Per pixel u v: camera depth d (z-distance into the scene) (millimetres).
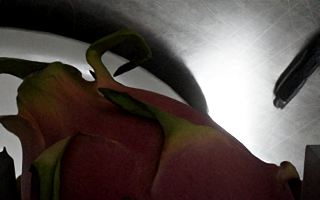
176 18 308
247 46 323
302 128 381
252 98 358
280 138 391
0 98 356
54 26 314
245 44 321
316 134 386
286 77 337
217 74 342
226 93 355
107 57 309
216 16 306
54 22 312
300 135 387
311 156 131
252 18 306
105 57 309
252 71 339
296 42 319
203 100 361
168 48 326
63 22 312
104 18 309
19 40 303
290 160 411
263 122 377
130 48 326
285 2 297
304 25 309
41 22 312
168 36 318
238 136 390
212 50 326
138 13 306
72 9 304
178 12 304
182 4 300
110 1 299
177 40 320
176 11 304
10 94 353
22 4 302
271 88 350
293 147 398
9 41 304
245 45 322
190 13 305
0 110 366
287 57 329
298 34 314
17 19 311
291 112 368
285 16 304
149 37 319
